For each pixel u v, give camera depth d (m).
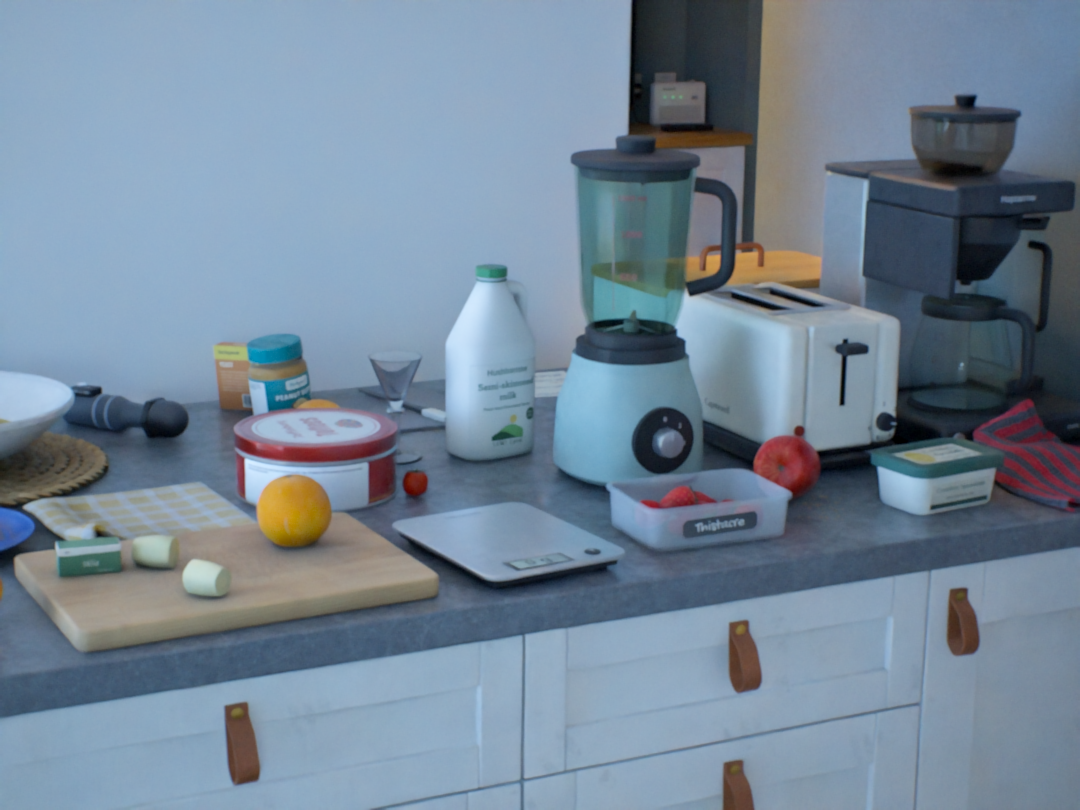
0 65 2.558
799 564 2.035
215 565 1.814
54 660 1.716
